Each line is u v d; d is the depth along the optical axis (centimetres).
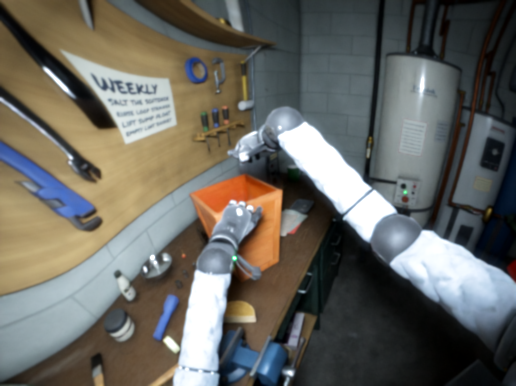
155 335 61.6
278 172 138.6
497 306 23.4
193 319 36.7
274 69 142.4
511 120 162.8
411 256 34.0
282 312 77.8
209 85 90.2
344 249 246.8
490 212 162.9
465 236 197.1
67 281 53.8
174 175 91.5
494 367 153.5
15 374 50.1
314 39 156.0
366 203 38.7
